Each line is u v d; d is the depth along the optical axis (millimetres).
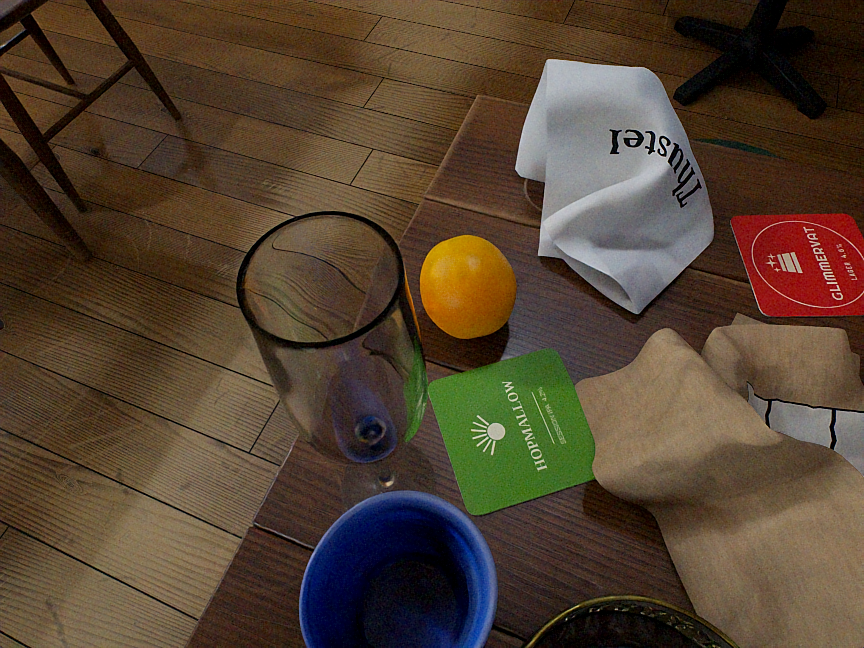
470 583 288
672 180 411
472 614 276
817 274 437
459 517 274
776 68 1592
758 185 487
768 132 1561
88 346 1294
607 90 406
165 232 1460
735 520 325
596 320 426
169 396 1223
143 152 1615
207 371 1250
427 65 1767
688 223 449
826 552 286
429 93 1699
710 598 317
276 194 1513
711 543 327
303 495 367
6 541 1081
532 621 326
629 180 419
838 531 286
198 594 1021
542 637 311
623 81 404
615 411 378
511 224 476
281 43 1854
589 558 342
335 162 1566
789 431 359
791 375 361
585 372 404
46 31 1940
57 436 1186
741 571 312
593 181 455
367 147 1591
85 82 1789
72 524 1093
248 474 1129
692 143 516
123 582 1036
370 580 327
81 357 1280
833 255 446
